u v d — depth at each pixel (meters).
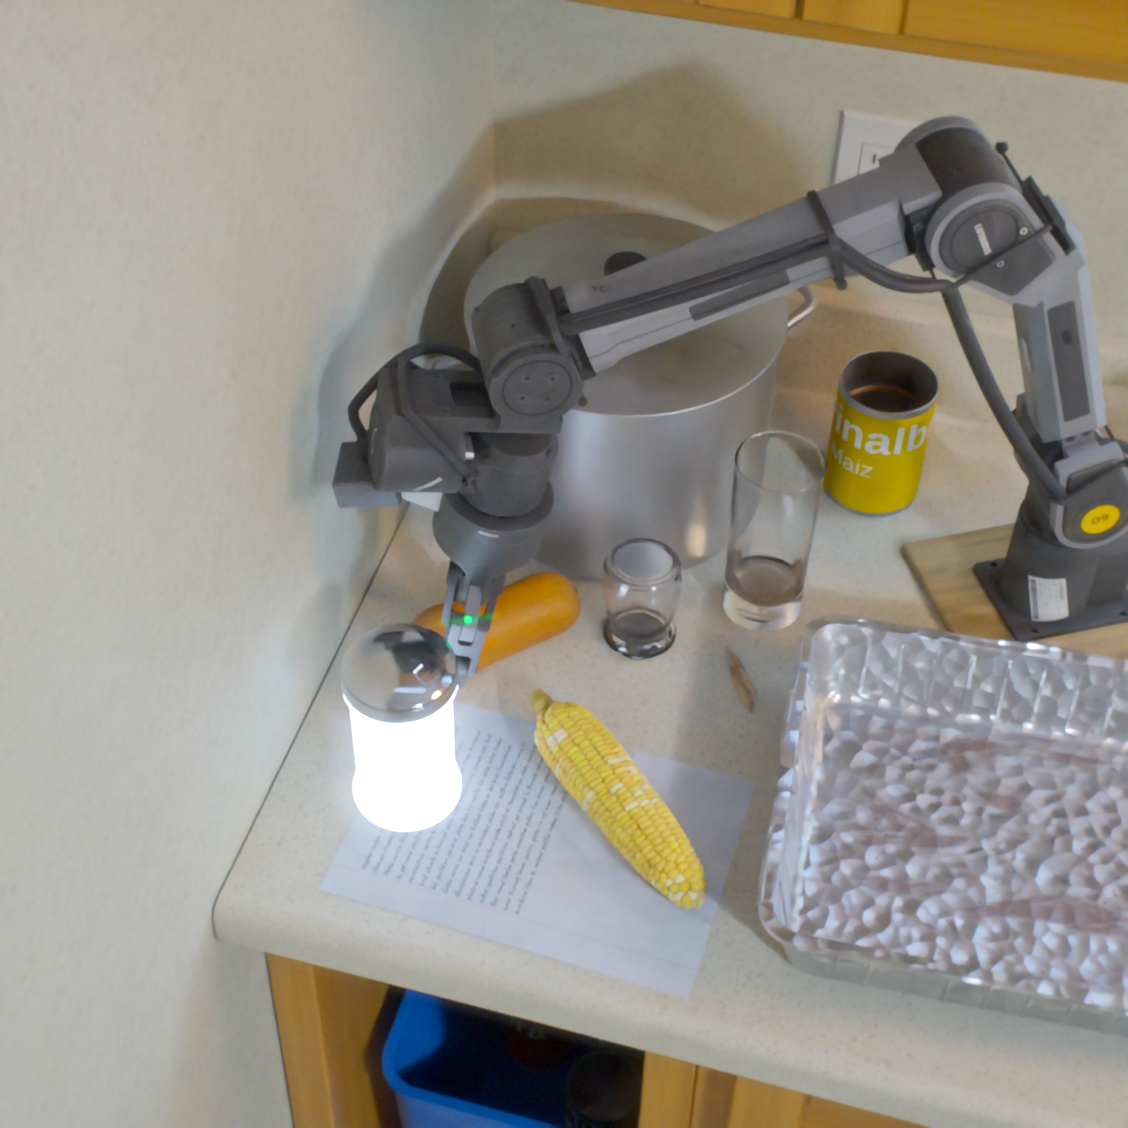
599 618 1.407
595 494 1.356
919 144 1.131
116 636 0.986
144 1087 1.177
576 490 1.358
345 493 1.218
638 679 1.365
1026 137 1.394
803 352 1.560
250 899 1.229
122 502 0.959
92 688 0.971
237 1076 1.365
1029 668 1.307
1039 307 1.177
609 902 1.230
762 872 1.169
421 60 1.295
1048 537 1.333
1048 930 1.218
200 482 1.056
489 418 1.152
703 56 1.421
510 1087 1.990
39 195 0.813
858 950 1.133
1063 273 1.150
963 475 1.522
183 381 1.003
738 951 1.206
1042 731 1.331
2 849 0.909
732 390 1.314
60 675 0.930
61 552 0.903
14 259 0.803
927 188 1.099
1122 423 1.523
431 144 1.357
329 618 1.349
